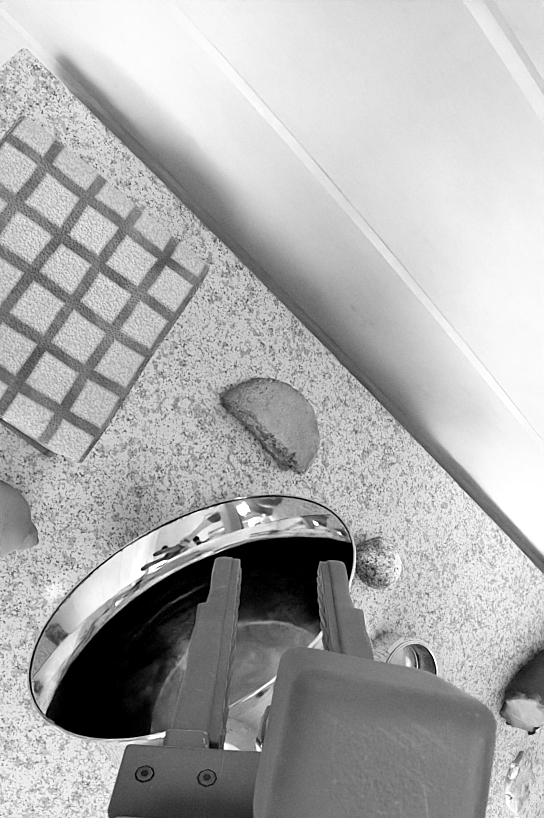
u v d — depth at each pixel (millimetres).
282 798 55
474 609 580
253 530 398
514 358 377
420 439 582
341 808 54
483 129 248
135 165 397
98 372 347
